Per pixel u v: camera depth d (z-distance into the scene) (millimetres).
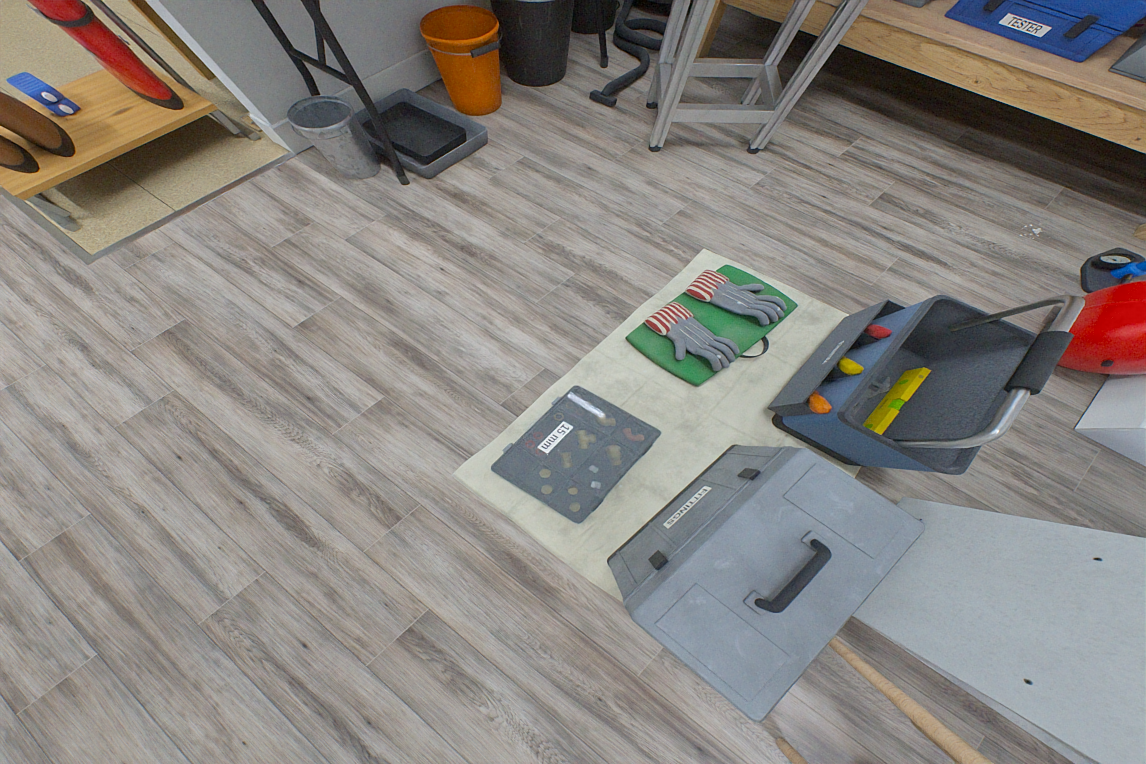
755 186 987
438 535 687
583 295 869
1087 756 332
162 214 955
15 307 859
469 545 681
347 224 943
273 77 870
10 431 757
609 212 956
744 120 922
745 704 427
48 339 830
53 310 856
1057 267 896
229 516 699
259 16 776
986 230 935
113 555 676
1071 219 947
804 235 930
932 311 680
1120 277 866
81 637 632
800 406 643
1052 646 400
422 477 724
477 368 804
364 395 783
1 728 589
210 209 961
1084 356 720
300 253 912
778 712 595
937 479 722
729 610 459
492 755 577
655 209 960
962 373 694
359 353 817
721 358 739
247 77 838
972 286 877
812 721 591
